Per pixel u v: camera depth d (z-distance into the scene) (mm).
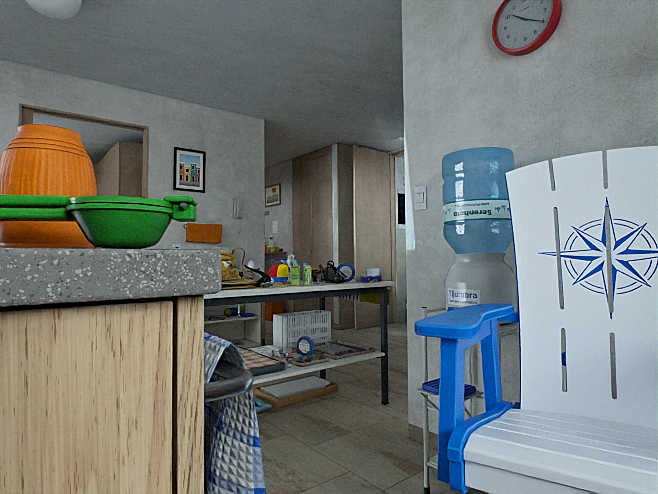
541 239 1021
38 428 227
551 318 959
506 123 1689
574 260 984
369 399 2633
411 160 2080
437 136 1958
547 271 994
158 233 296
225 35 2749
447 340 679
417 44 2063
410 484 1633
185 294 262
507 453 582
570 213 1022
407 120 2105
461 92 1859
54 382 232
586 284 958
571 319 946
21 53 2945
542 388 918
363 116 4350
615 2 1388
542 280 990
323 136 5049
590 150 1443
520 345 951
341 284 2310
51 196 284
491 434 640
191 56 3029
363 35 2766
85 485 240
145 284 246
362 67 3232
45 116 4243
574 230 1006
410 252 2074
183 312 280
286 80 3456
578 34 1479
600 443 646
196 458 281
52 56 2997
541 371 929
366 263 5353
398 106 4070
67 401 236
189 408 280
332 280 2363
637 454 591
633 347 874
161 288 252
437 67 1965
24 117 3131
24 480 222
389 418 2318
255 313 3995
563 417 856
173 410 280
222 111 4112
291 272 2387
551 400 908
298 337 2753
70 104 3290
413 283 2056
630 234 945
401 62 3153
